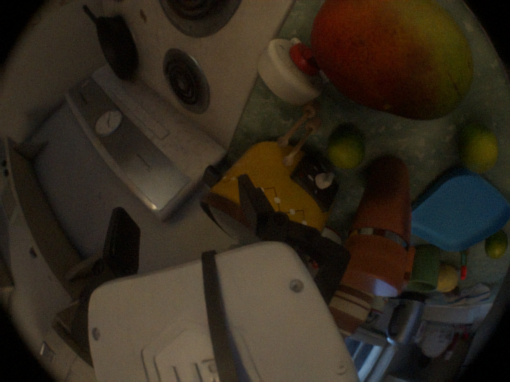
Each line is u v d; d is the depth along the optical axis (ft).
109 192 1.282
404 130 0.491
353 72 0.241
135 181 1.189
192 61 0.882
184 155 1.422
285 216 0.300
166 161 1.338
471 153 0.231
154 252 1.298
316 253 0.272
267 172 0.795
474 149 0.216
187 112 1.454
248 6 0.463
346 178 0.905
